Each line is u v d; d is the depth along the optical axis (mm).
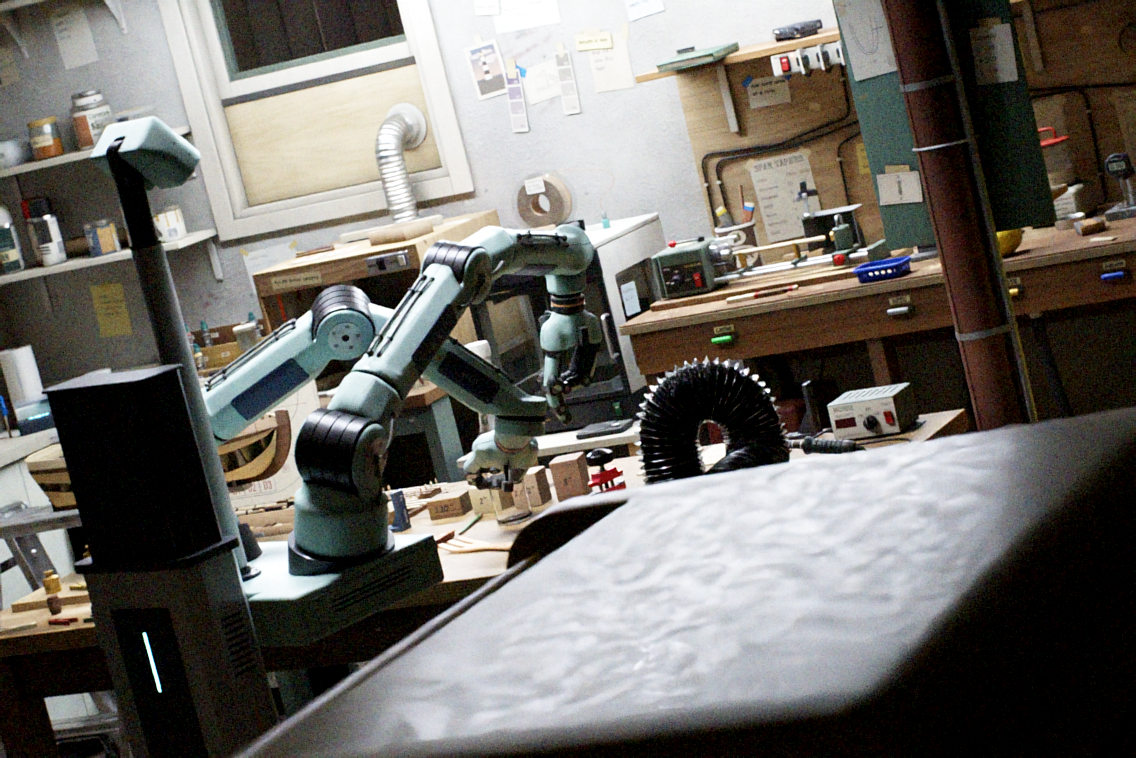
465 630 2332
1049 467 2363
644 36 7389
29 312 8455
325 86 7886
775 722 1847
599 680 2064
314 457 4563
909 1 5085
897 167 5263
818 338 6689
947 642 1946
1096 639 2086
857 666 1923
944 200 5142
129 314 8301
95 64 8144
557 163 7585
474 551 5151
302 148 7966
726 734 1856
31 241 8259
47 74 8223
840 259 6770
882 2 5126
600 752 1897
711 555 2368
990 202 5205
